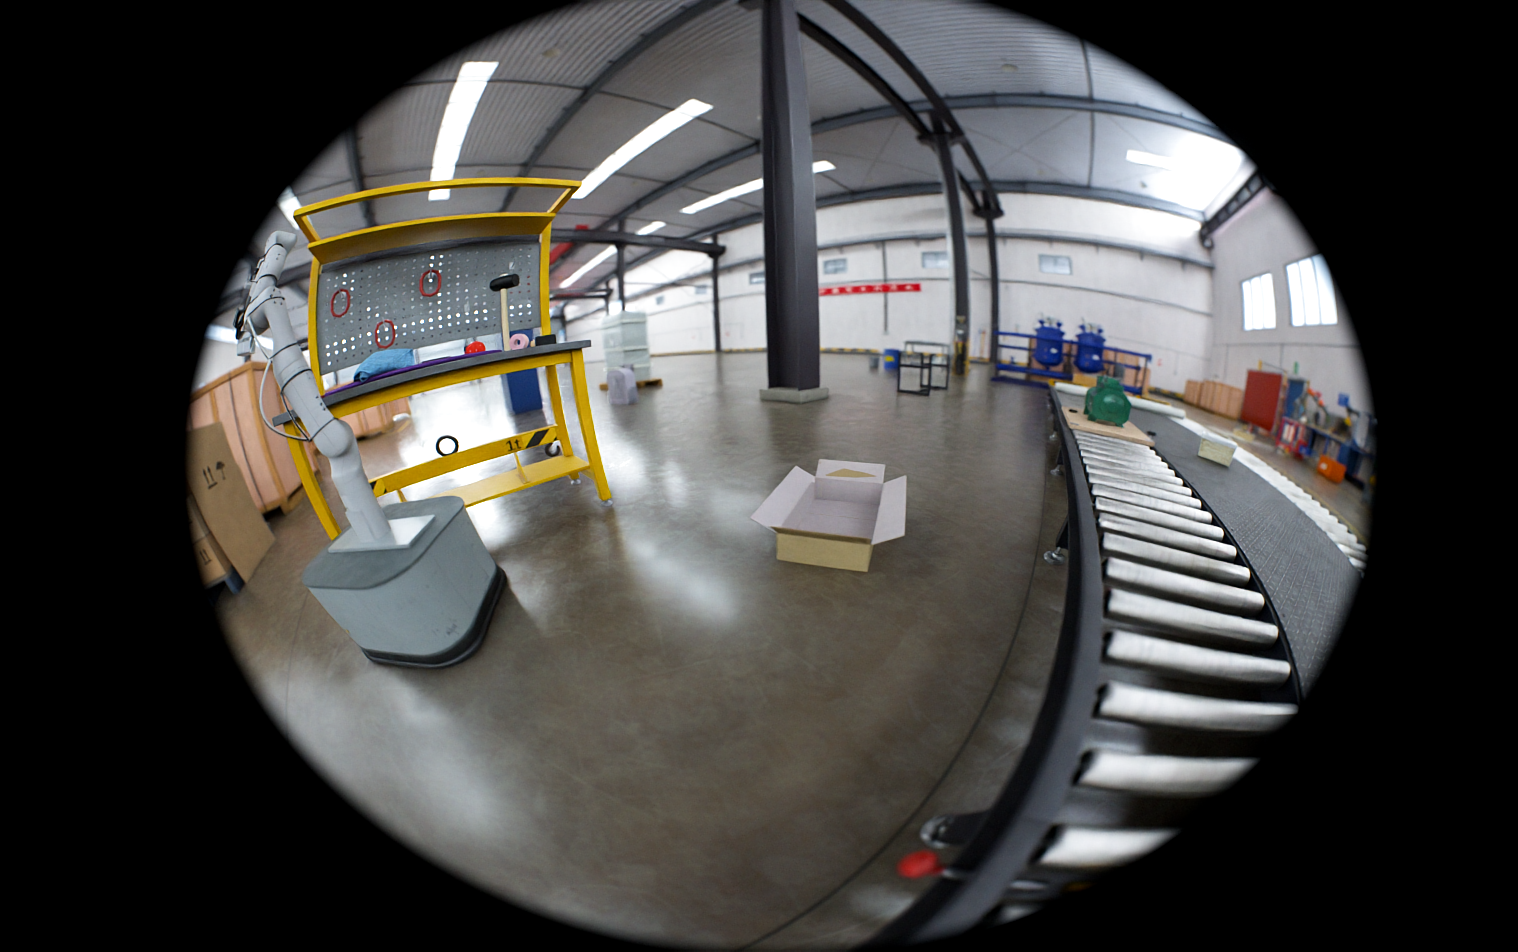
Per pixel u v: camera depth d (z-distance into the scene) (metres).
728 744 0.398
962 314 7.979
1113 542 0.501
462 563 0.581
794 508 1.042
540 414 3.427
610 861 0.125
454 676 0.410
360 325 0.541
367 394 0.502
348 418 2.972
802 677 0.551
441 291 0.757
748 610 0.743
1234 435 2.689
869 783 0.310
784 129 2.081
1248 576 0.253
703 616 0.720
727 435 2.191
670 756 0.362
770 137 2.187
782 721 0.450
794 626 0.691
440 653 0.415
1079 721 0.190
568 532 1.056
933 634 0.633
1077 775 0.131
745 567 0.907
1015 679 0.468
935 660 0.560
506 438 1.046
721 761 0.362
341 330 0.479
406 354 0.602
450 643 0.444
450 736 0.262
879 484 1.198
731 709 0.475
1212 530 0.437
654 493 1.370
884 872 0.129
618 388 3.512
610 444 2.082
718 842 0.200
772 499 1.019
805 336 3.066
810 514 1.187
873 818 0.240
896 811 0.247
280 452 0.800
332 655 0.261
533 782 0.241
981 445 1.924
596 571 0.862
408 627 0.367
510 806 0.171
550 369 1.225
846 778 0.325
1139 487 0.723
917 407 3.057
